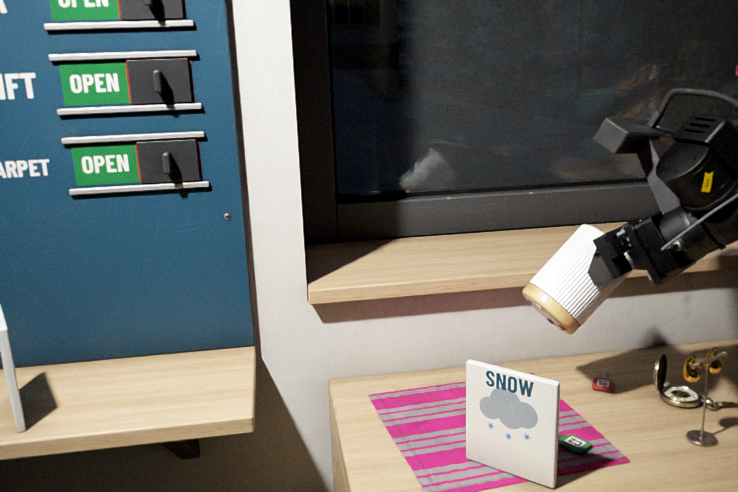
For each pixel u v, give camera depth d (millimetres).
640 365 899
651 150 698
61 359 820
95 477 878
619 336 945
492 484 658
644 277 928
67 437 660
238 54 776
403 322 890
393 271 900
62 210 777
